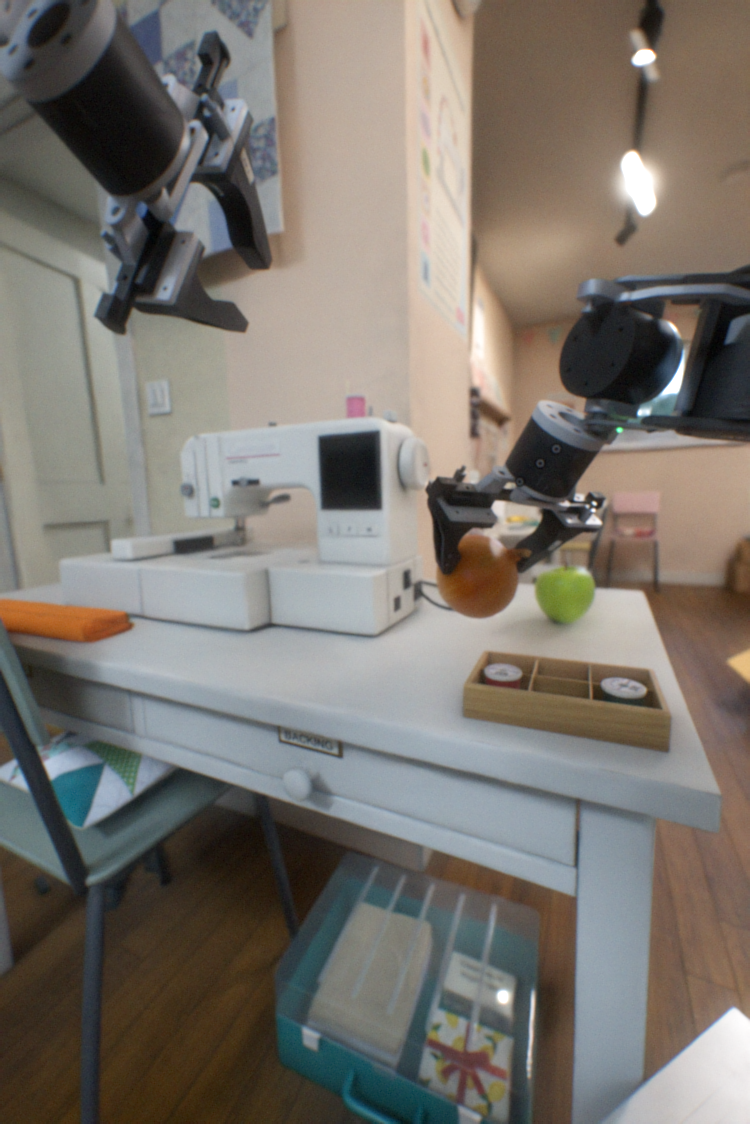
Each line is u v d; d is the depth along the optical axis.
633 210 2.734
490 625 0.650
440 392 1.150
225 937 0.989
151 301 0.262
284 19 0.949
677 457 4.205
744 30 1.680
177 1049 0.799
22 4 0.170
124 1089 0.749
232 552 0.828
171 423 1.280
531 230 2.894
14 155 1.562
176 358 1.238
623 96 1.950
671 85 1.909
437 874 1.132
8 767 0.761
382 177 0.934
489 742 0.351
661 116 2.063
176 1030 0.826
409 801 0.430
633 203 2.667
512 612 0.714
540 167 2.339
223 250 1.043
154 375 1.281
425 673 0.487
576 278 3.579
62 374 2.092
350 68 0.931
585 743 0.346
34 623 0.637
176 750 0.565
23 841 0.650
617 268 3.441
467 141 1.257
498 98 1.930
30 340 1.963
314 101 0.972
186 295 0.265
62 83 0.196
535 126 2.081
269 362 1.113
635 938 0.353
